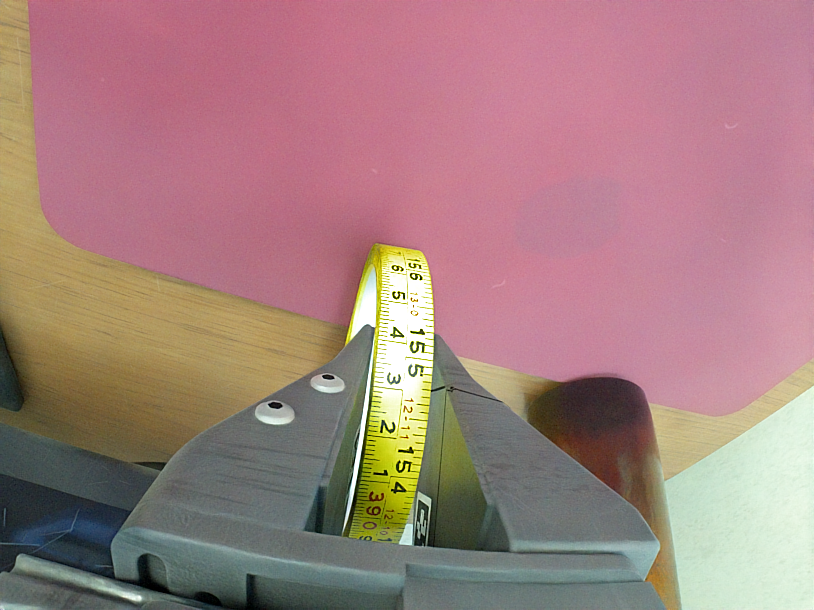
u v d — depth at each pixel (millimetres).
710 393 239
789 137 131
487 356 208
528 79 123
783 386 246
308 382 88
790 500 298
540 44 116
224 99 126
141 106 125
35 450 153
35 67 113
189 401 242
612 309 188
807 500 286
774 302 187
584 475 70
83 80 118
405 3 109
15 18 106
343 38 115
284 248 164
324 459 65
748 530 320
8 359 214
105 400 246
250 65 119
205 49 115
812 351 216
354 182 146
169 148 136
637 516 61
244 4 108
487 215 156
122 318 195
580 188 148
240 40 114
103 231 157
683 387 232
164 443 280
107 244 161
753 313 192
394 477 103
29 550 132
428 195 150
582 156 140
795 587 273
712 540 347
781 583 282
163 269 170
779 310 191
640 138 135
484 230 160
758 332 202
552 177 145
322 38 115
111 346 210
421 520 99
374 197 150
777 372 228
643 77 121
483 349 205
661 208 153
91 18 106
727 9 105
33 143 134
